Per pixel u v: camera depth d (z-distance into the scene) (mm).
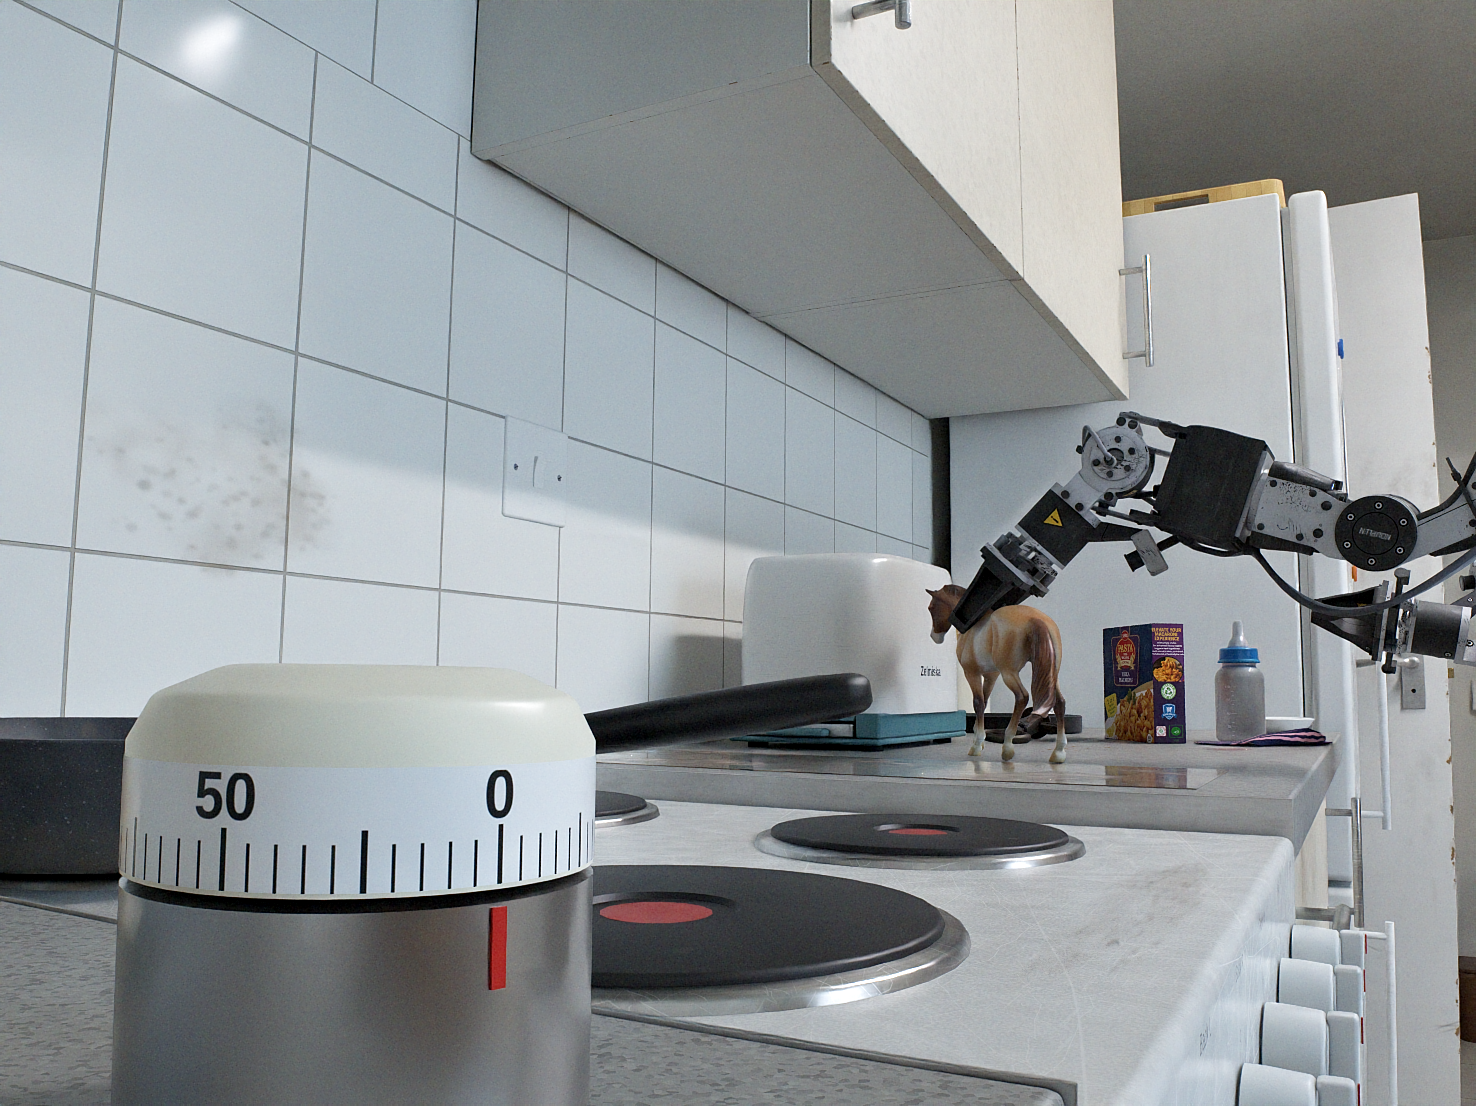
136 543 688
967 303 1339
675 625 1218
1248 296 1733
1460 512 850
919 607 1174
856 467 1661
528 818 144
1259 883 472
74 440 657
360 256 856
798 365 1508
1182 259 1784
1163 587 1751
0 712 613
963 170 1076
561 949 149
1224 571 1712
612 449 1132
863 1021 274
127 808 142
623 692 1130
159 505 703
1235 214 1752
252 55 775
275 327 785
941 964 321
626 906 383
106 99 680
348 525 836
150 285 703
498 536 979
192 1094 130
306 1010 129
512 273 1010
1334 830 1608
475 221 970
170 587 707
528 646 1007
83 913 291
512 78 953
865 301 1337
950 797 719
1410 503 921
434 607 909
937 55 1026
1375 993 2299
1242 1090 349
